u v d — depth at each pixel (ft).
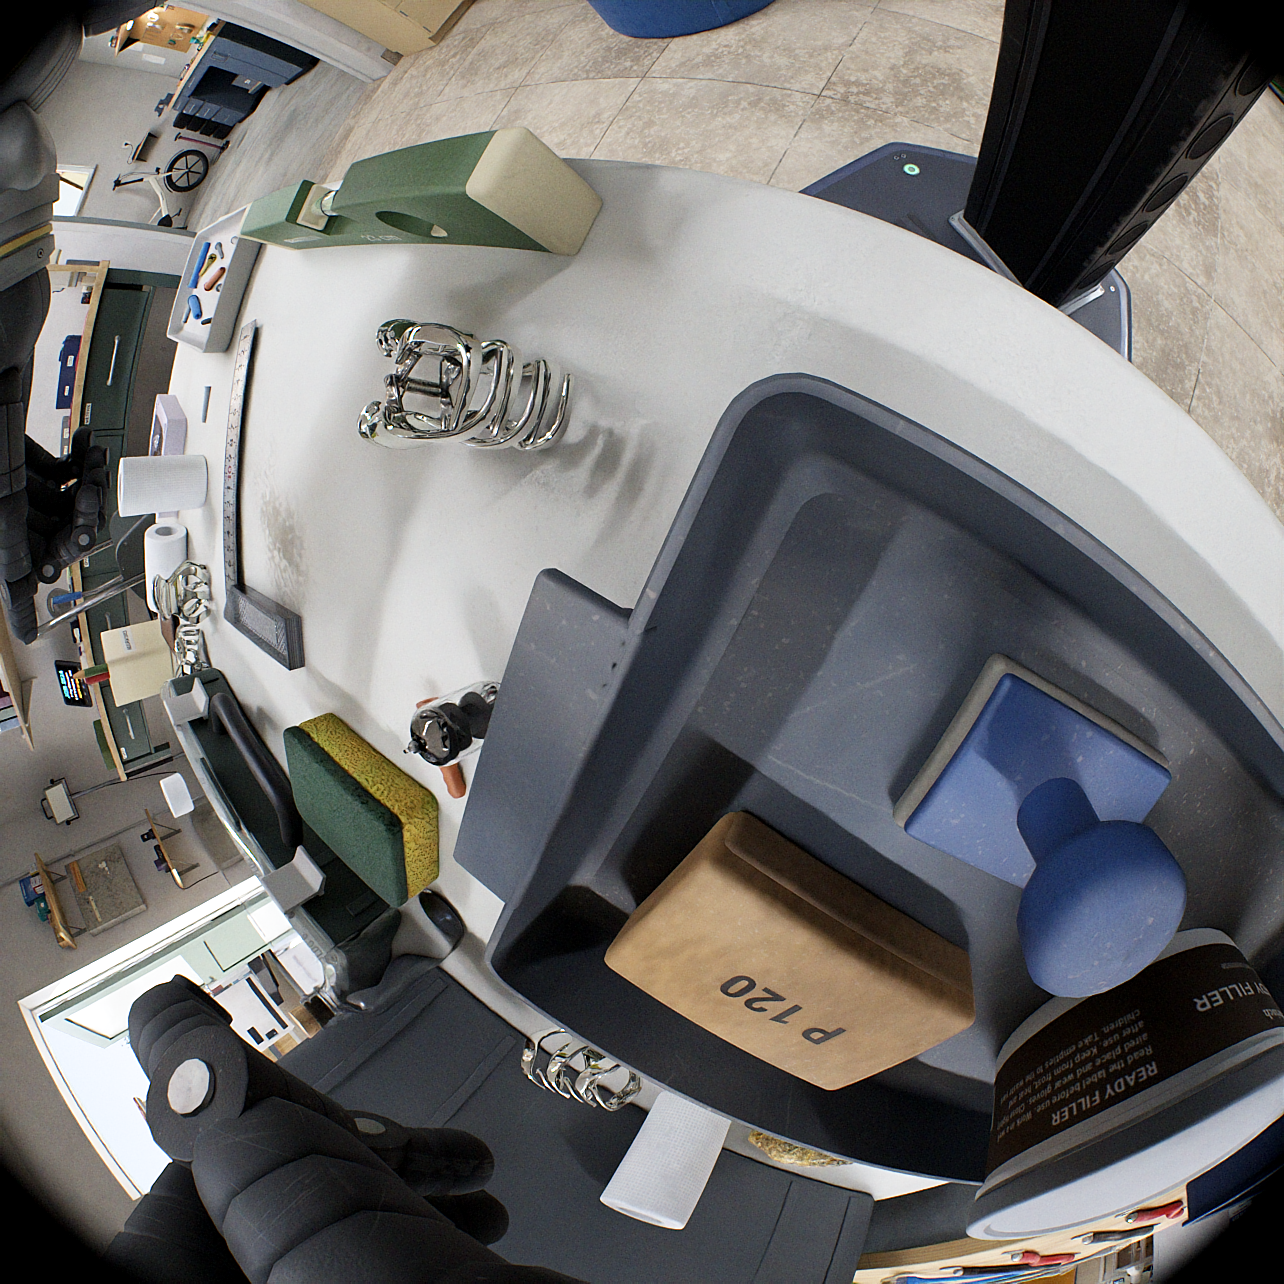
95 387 2.020
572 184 0.305
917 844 0.340
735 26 1.720
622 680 0.268
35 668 3.106
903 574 0.314
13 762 2.736
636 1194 0.359
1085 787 0.238
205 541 0.908
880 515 0.313
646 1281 0.259
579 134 2.478
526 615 0.285
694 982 0.353
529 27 2.273
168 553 0.918
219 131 5.624
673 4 1.514
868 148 1.794
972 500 0.208
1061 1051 0.214
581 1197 0.414
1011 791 0.265
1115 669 0.249
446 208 0.304
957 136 1.511
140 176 4.765
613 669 0.266
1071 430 0.245
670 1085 0.351
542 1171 0.445
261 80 3.596
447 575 0.512
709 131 2.139
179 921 4.196
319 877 0.672
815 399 0.203
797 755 0.373
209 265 0.792
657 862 0.453
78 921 2.698
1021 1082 0.230
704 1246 0.345
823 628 0.346
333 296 0.536
